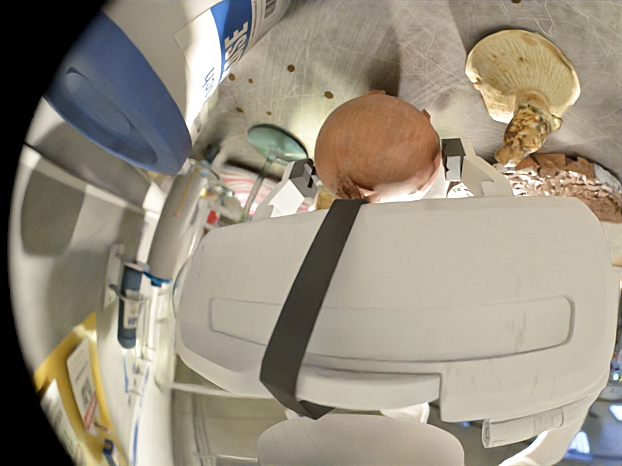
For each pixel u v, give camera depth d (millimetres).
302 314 54
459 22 52
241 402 1966
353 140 86
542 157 108
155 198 313
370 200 110
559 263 53
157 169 57
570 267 51
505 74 58
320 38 75
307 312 54
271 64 95
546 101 57
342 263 69
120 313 157
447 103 105
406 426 77
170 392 1103
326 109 137
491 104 79
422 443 59
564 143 90
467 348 53
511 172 125
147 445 200
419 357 55
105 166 90
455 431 2587
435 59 78
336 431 69
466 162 89
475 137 124
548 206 60
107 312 141
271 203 103
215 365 53
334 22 65
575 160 96
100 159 75
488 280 57
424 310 60
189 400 1425
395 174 95
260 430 1628
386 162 90
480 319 55
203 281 82
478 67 65
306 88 117
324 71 100
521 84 57
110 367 125
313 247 68
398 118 85
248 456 1155
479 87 81
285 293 70
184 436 907
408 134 87
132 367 240
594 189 95
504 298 54
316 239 70
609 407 2418
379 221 72
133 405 189
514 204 64
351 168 93
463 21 51
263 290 72
